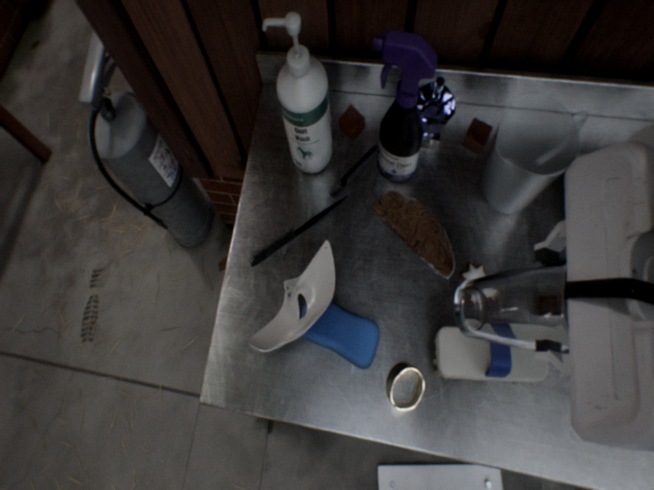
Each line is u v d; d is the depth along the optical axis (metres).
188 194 1.470
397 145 0.636
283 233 0.716
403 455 1.359
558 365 0.339
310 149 0.681
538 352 0.364
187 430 1.446
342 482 1.349
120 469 1.424
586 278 0.317
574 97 0.710
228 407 0.629
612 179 0.312
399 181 0.722
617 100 0.698
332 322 0.612
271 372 0.640
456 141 0.745
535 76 0.693
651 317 0.270
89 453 1.450
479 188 0.711
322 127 0.651
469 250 0.676
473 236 0.683
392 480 1.327
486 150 0.734
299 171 0.754
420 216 0.688
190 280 1.631
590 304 0.310
